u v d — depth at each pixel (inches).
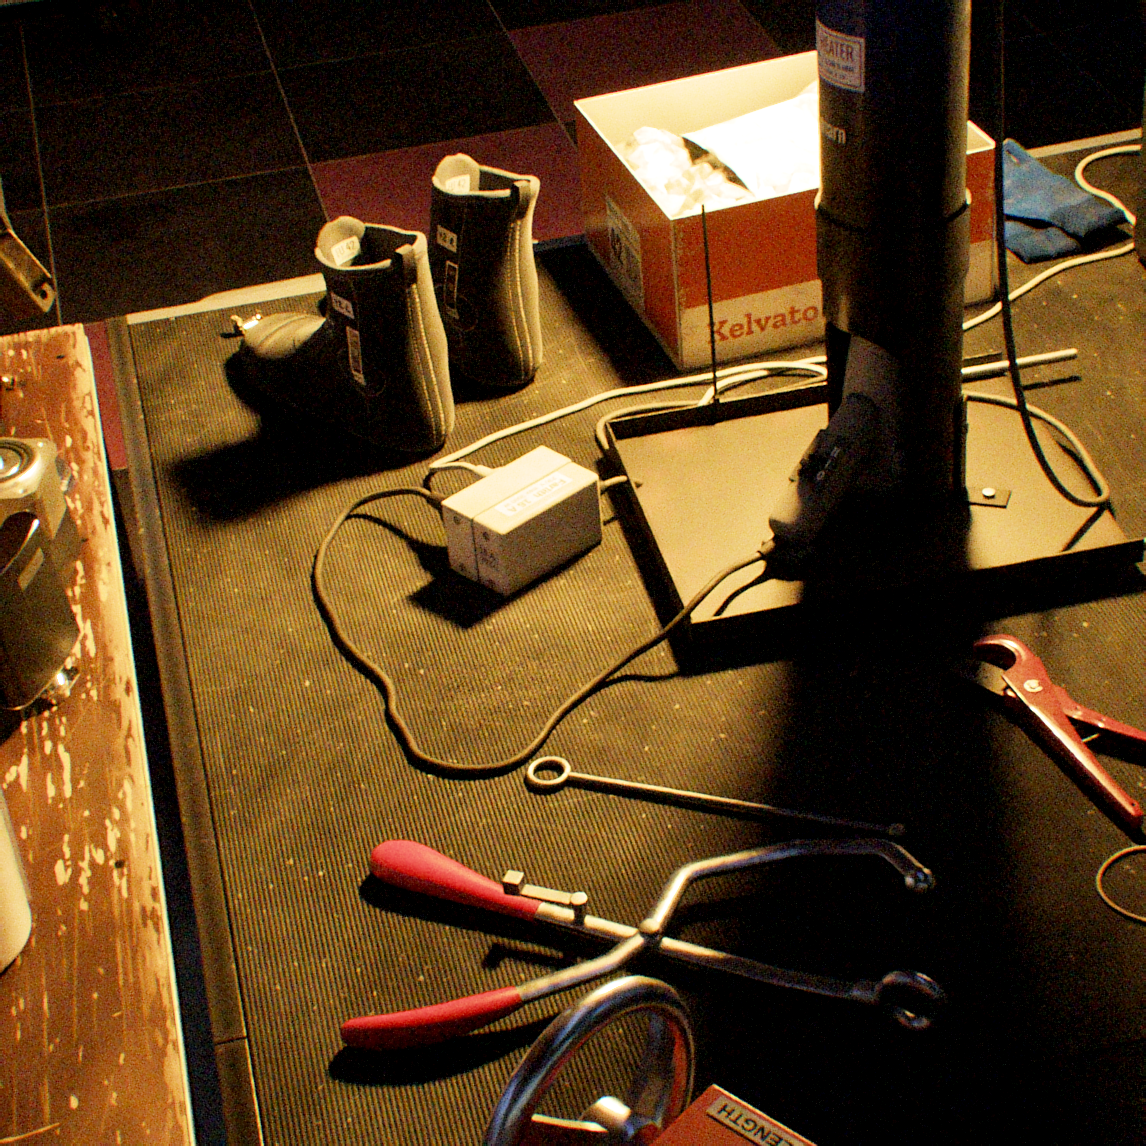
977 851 61.46
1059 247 88.51
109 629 72.53
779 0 195.69
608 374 84.15
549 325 87.60
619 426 78.95
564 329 87.25
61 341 88.71
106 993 59.16
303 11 202.37
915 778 64.10
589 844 62.88
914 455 72.00
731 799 63.96
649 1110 36.92
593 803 64.29
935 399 71.17
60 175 177.53
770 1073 55.60
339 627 71.82
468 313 81.87
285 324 84.99
